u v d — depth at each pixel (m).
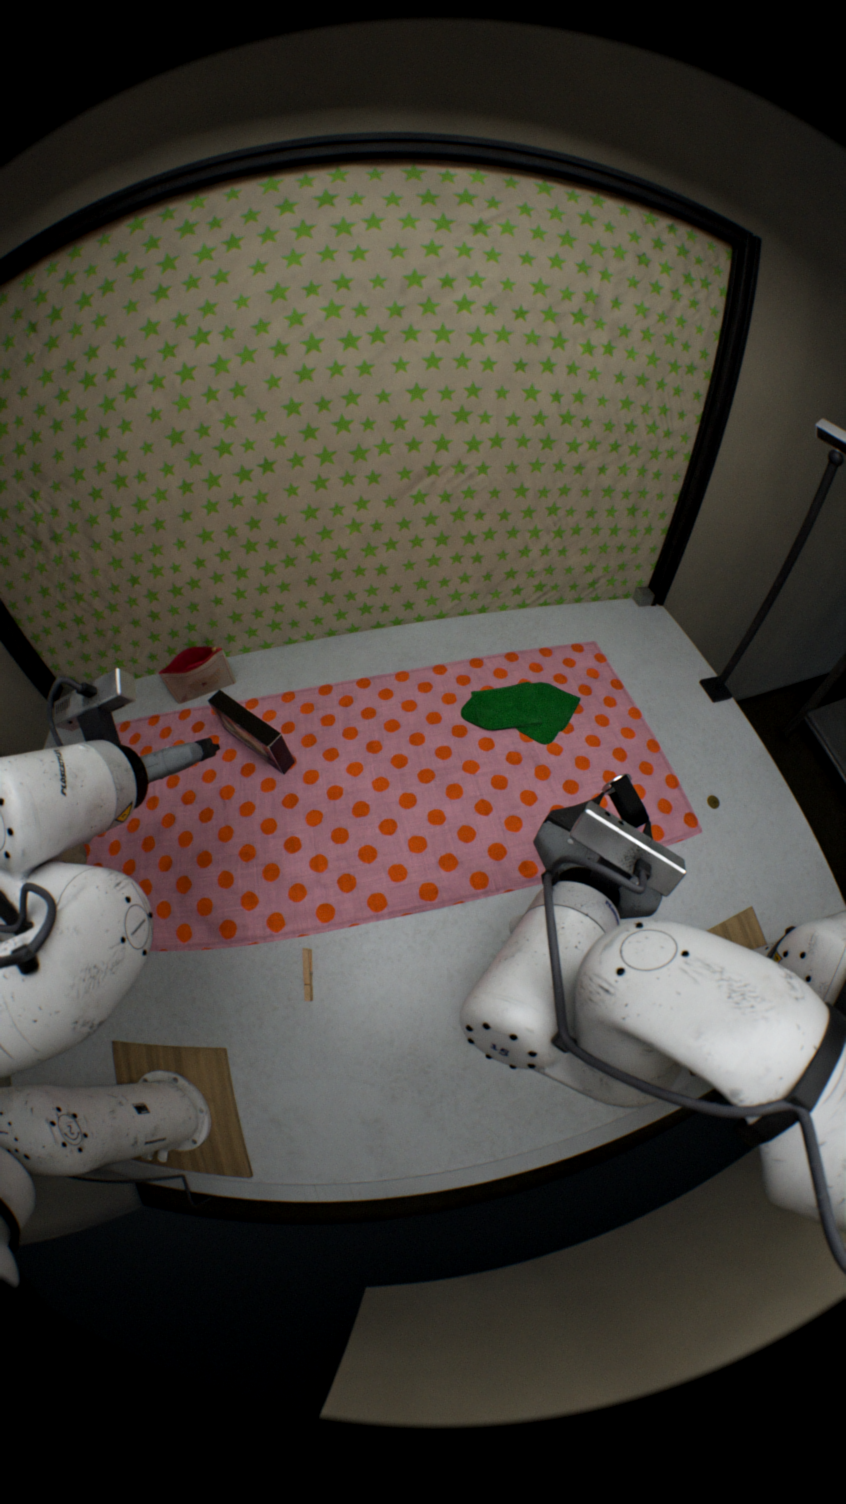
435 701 0.791
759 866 0.578
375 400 0.542
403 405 0.557
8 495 0.425
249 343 0.417
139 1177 0.267
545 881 0.262
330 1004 0.483
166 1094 0.329
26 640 0.648
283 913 0.557
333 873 0.597
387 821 0.649
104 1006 0.156
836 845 1.367
